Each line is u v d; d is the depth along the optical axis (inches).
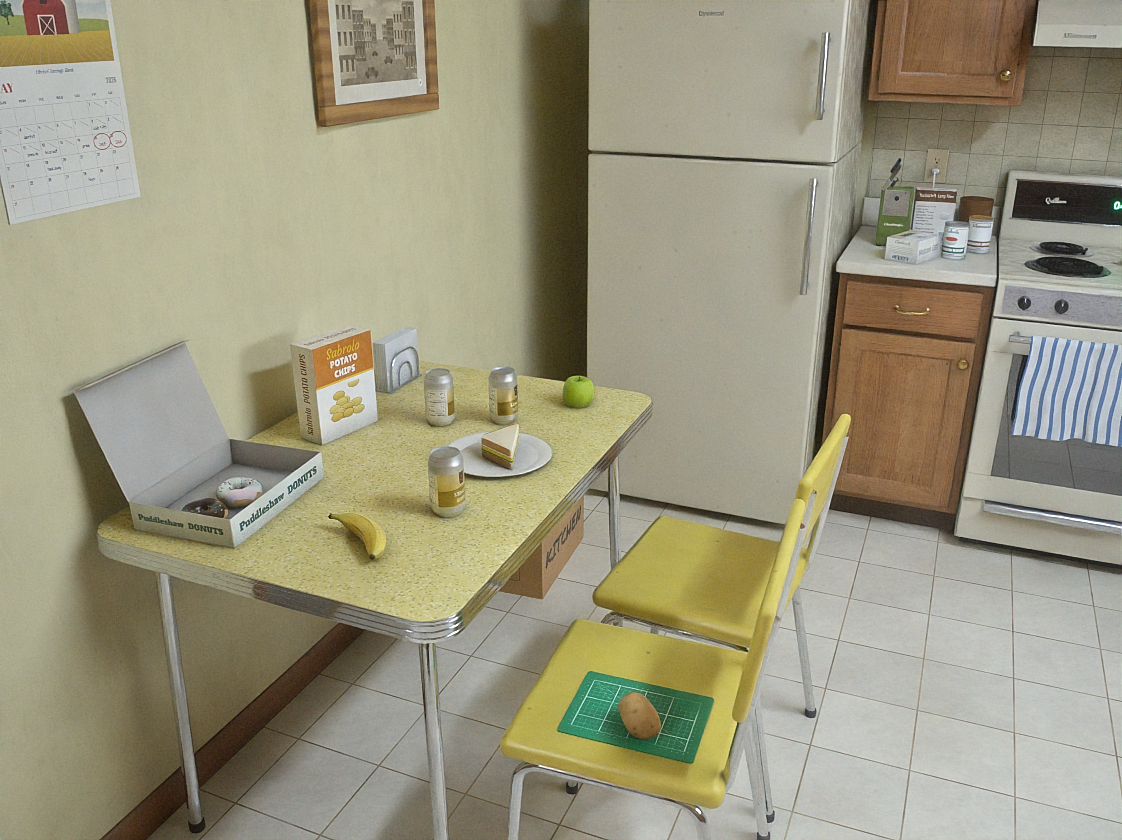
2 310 60.26
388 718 93.00
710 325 119.73
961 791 83.41
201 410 75.46
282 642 93.41
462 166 112.50
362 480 75.45
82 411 67.29
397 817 81.18
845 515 131.21
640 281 121.33
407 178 101.96
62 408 65.67
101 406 66.83
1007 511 116.58
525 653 102.70
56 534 66.70
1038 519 115.41
